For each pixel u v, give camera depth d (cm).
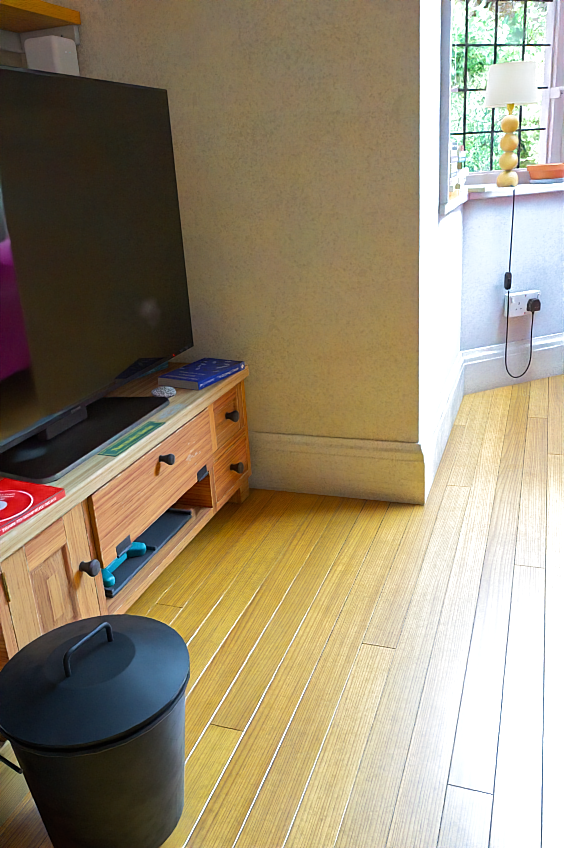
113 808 91.2
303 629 143.4
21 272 128.6
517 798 102.8
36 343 133.6
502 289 270.8
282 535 180.3
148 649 97.9
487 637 137.3
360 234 174.6
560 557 162.4
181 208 188.3
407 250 172.1
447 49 183.8
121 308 159.9
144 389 176.3
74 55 176.6
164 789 95.9
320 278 181.8
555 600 147.1
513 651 133.0
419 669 130.0
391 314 178.7
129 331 163.5
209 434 171.8
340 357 187.1
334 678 129.2
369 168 168.7
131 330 164.3
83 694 89.8
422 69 160.5
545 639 135.6
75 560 125.8
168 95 179.2
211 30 170.4
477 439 232.2
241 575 163.9
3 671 97.8
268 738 116.6
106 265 153.4
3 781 103.9
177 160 184.2
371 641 138.4
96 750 85.5
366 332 182.4
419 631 140.4
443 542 172.0
